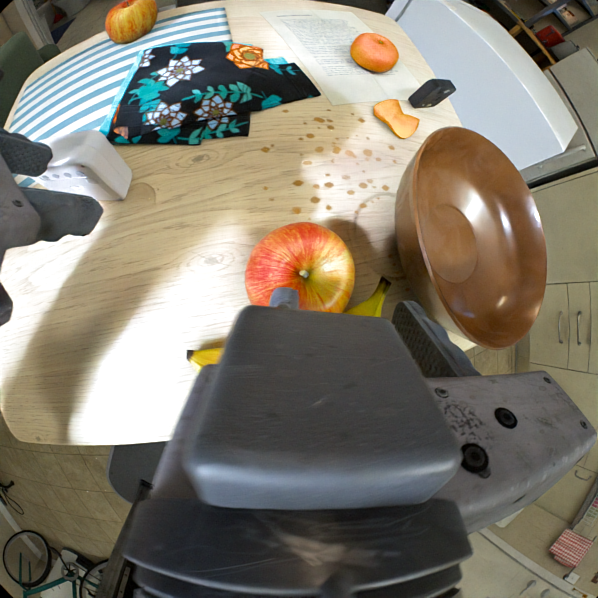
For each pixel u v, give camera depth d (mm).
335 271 154
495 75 246
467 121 377
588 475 520
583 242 683
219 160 202
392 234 237
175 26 179
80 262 172
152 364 188
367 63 217
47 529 543
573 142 543
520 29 438
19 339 149
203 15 187
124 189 169
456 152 211
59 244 166
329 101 226
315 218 221
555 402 54
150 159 187
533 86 230
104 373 177
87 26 597
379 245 234
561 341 878
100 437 172
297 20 219
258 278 149
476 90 306
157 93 168
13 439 593
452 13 196
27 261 154
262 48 198
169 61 167
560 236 814
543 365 1014
